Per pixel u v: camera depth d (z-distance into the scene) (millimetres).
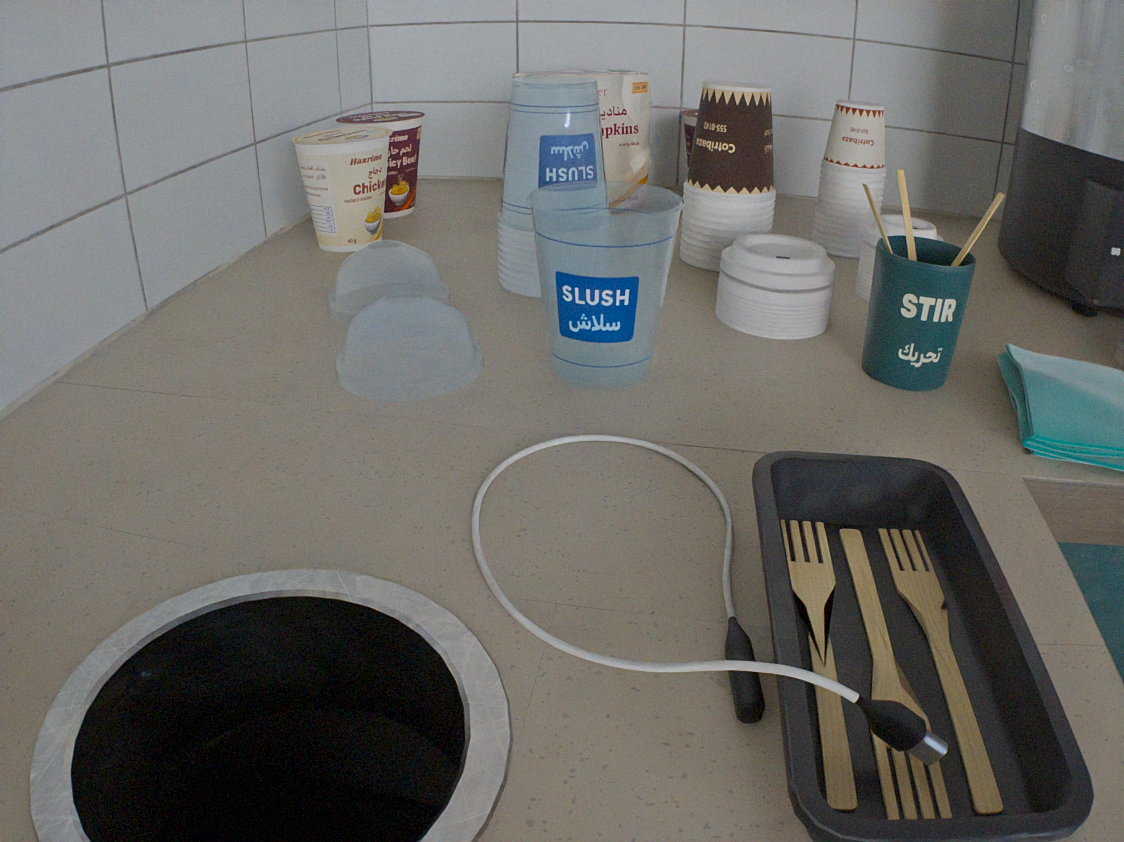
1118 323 598
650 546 344
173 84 576
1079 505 389
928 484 343
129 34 510
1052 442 399
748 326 551
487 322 568
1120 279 530
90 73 478
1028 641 243
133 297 569
